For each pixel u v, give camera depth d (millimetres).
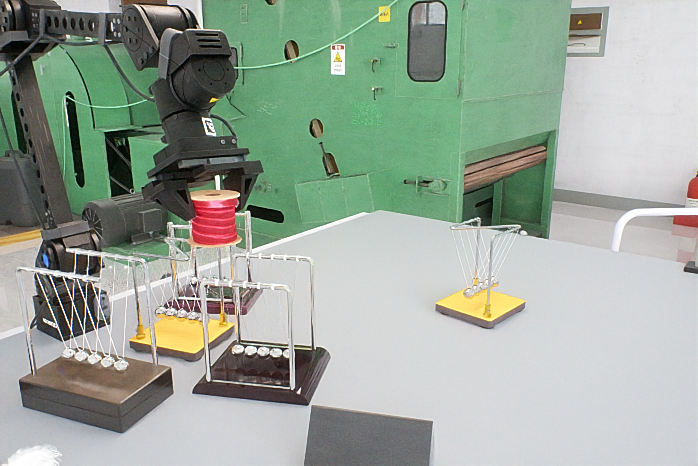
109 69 4839
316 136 3841
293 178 3964
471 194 4206
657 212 2150
